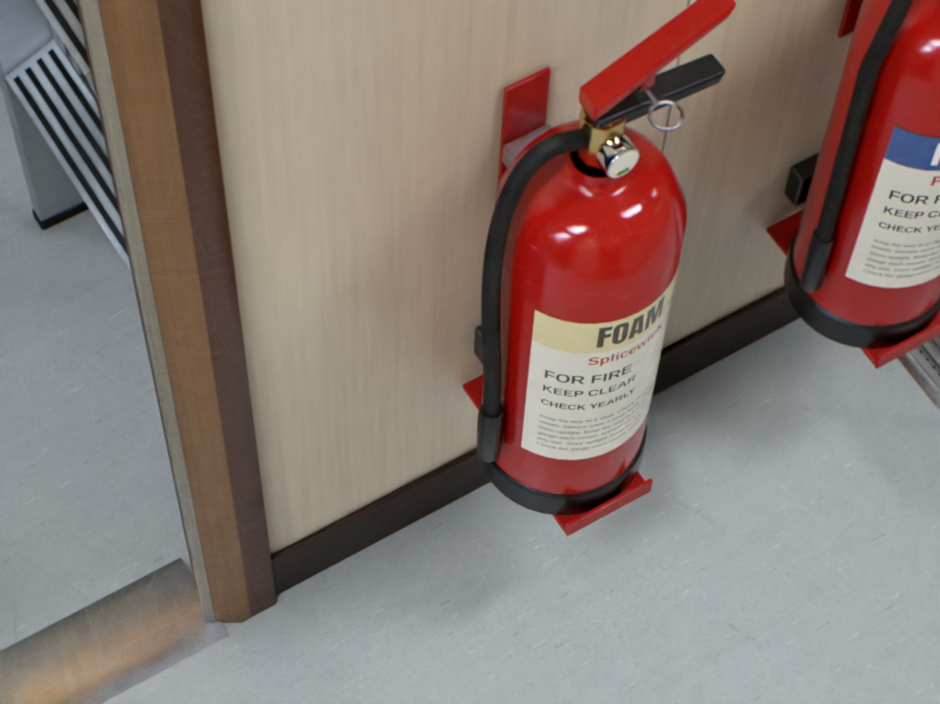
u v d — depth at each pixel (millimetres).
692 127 1731
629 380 1652
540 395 1661
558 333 1575
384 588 2025
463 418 1941
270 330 1636
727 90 1713
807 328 2149
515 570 2033
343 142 1484
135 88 1305
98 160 1923
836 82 1801
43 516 2056
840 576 2032
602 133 1443
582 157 1476
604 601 2020
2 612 2012
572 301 1534
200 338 1565
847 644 2002
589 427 1695
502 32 1479
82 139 1933
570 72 1567
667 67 1635
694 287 1977
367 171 1530
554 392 1650
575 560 2038
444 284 1722
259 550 1904
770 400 2114
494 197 1654
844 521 2057
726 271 1986
